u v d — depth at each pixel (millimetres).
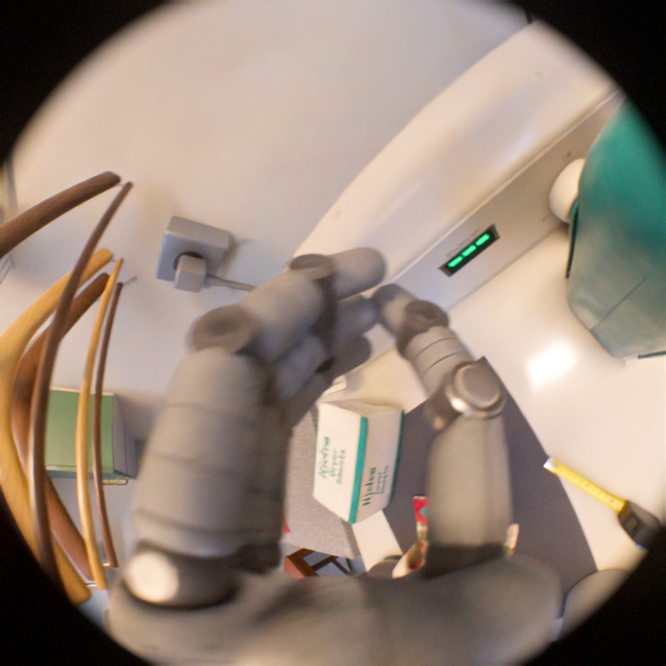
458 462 82
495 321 260
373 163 203
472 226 173
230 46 131
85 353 474
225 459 55
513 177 131
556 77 66
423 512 282
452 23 124
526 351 228
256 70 169
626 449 117
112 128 150
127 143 179
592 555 101
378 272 126
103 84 95
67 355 443
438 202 163
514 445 220
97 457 170
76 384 573
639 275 51
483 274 247
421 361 128
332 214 242
